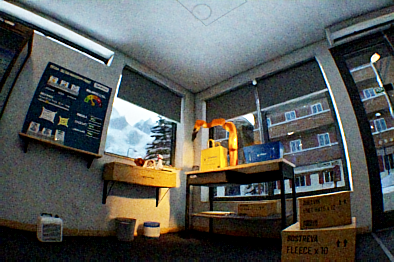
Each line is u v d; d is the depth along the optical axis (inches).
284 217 52.30
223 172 75.49
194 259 48.96
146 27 79.82
